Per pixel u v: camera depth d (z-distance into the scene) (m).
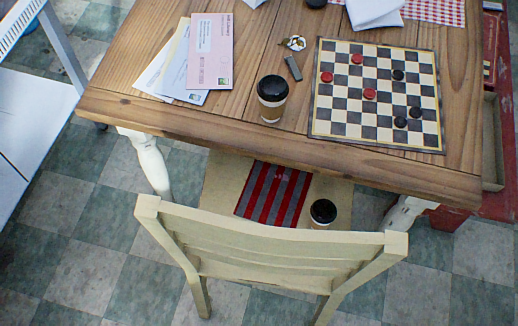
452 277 1.575
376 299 1.535
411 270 1.585
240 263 0.894
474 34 1.121
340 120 0.980
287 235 0.645
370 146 0.954
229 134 0.961
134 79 1.028
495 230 1.664
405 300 1.534
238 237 0.670
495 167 1.277
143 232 1.634
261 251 0.706
